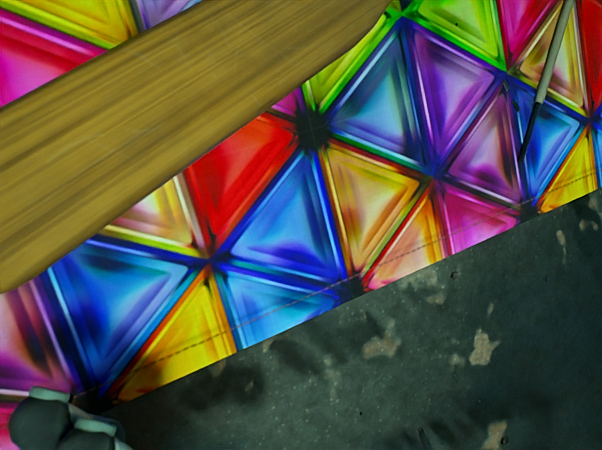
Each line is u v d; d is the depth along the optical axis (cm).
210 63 11.4
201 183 16.4
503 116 21.7
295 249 18.1
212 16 11.5
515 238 22.9
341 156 18.5
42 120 9.5
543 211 23.3
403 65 19.2
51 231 9.5
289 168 17.7
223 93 11.6
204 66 11.4
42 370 14.9
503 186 22.1
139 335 16.0
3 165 9.1
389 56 18.9
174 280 16.3
